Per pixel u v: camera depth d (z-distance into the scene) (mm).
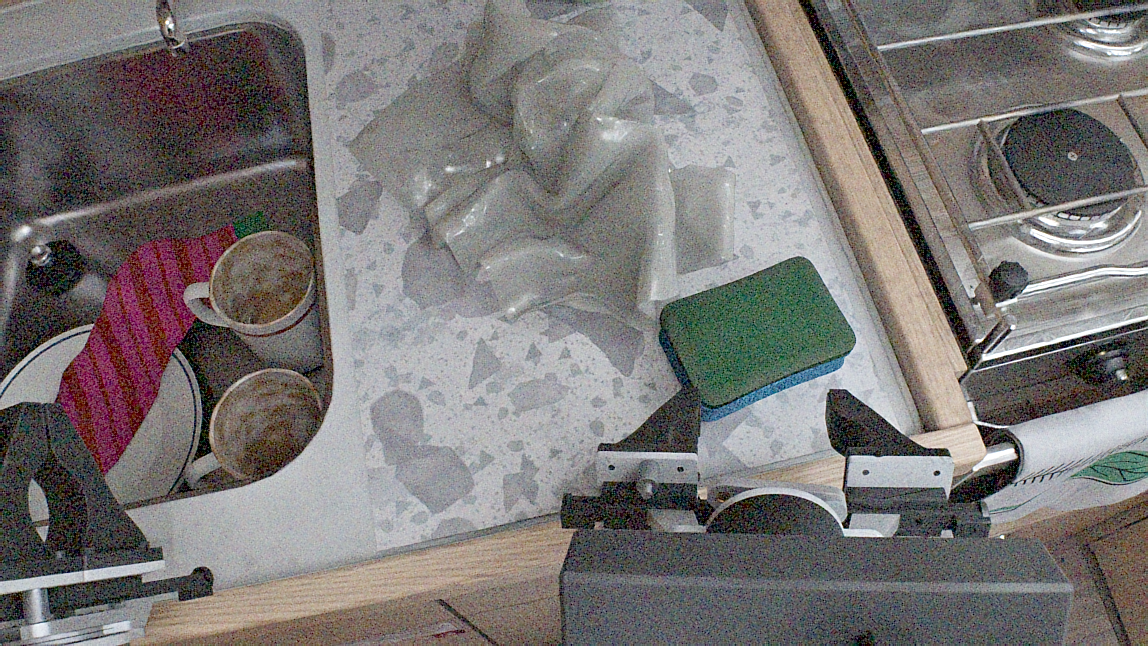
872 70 656
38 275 738
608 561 216
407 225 550
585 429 485
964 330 542
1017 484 506
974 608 196
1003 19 677
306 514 471
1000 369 553
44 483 345
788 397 489
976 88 646
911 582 199
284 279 707
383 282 532
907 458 346
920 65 657
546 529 443
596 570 212
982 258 515
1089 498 642
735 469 472
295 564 459
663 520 354
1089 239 571
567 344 509
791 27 589
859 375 493
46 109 673
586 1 603
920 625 199
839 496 334
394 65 611
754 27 613
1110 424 480
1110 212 567
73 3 662
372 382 503
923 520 345
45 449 331
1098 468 595
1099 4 649
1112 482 606
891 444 371
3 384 684
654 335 509
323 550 462
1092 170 577
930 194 604
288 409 657
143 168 755
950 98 642
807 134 562
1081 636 1247
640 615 210
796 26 590
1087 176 575
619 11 625
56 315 730
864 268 517
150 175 763
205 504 475
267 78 701
